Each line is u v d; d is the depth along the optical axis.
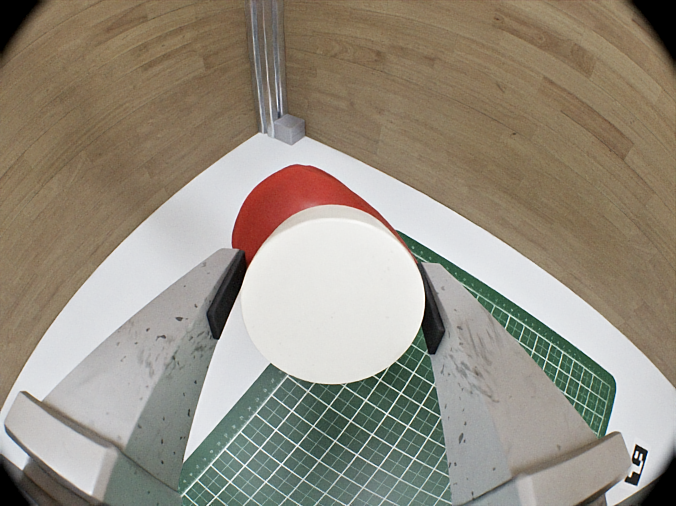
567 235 0.299
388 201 0.409
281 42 0.348
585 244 0.284
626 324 0.286
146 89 0.262
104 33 0.163
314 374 0.080
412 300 0.074
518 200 0.323
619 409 0.233
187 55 0.278
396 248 0.070
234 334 0.298
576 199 0.260
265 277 0.071
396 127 0.367
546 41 0.167
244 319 0.074
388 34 0.269
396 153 0.400
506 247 0.377
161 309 0.064
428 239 0.377
